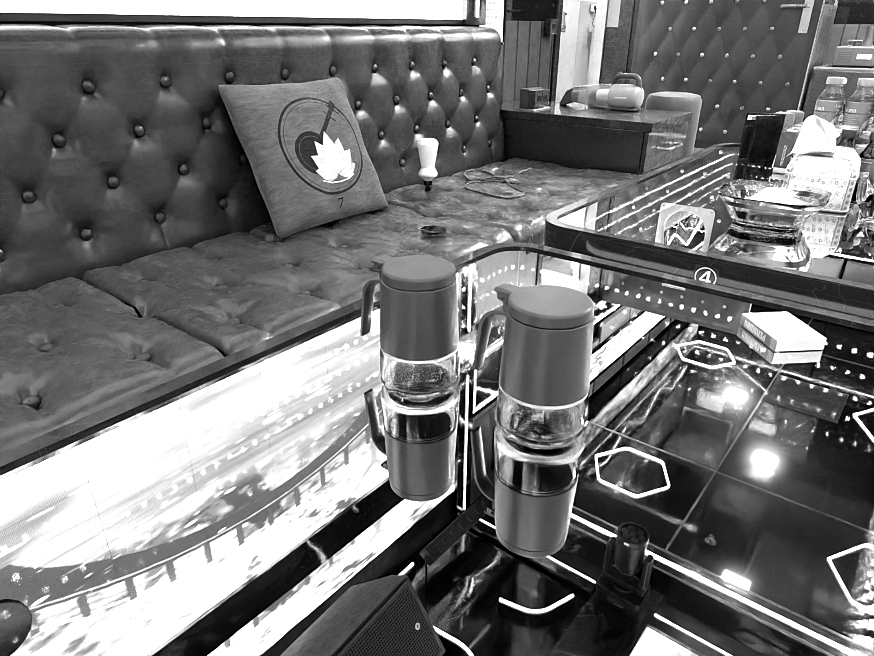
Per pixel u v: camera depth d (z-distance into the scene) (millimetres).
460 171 2491
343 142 1841
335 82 1916
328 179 1785
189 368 1072
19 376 1039
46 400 975
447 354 621
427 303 588
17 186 1382
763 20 3456
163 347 1135
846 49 5115
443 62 2389
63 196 1447
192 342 1136
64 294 1365
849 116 1698
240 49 1718
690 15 3664
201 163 1696
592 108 2789
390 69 2165
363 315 674
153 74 1554
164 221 1661
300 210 1723
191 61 1617
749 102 3636
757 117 1733
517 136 2744
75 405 951
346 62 2012
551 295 546
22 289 1420
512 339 534
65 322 1219
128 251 1585
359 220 1857
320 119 1792
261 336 1178
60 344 1137
